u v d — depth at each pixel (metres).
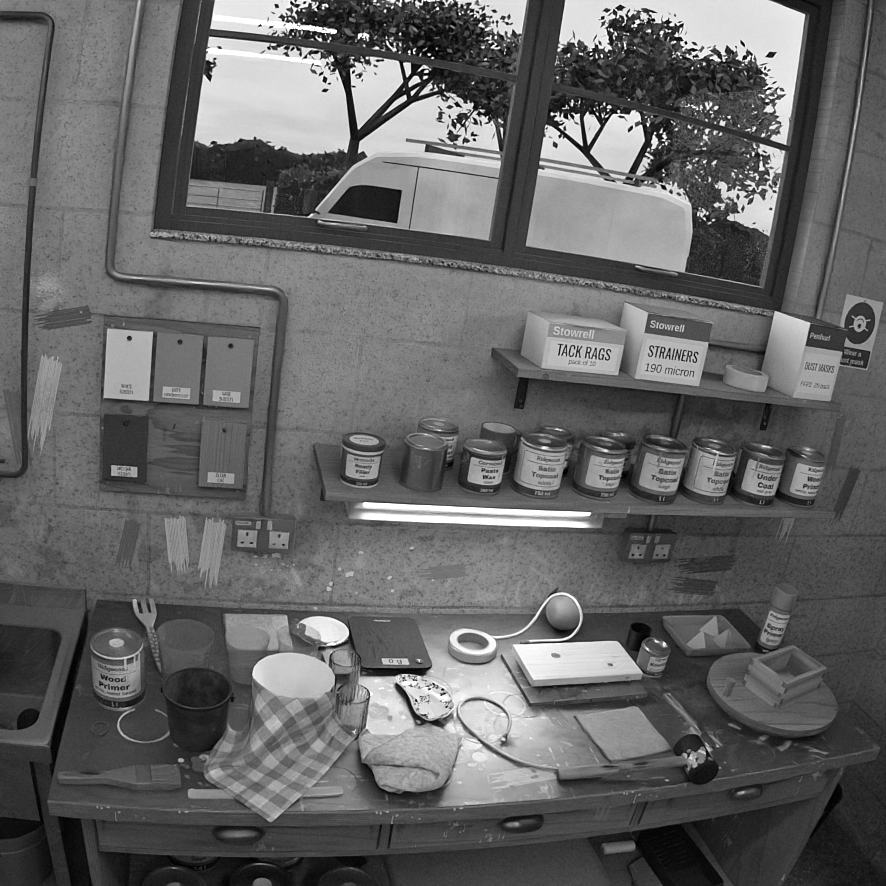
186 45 1.530
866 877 2.288
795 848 1.795
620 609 2.190
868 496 2.294
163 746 1.391
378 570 1.973
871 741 1.682
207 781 1.328
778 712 1.706
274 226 1.706
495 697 1.731
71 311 1.604
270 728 1.368
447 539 1.989
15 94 1.426
